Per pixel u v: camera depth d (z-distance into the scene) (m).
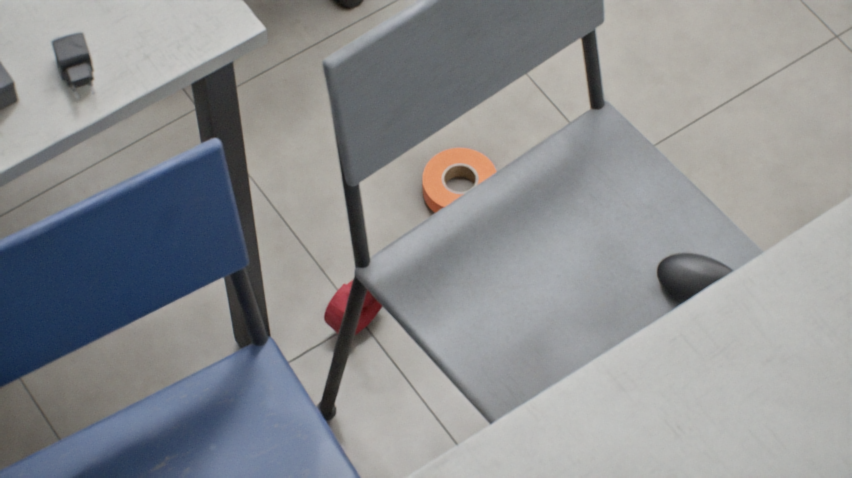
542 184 2.402
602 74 3.049
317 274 2.860
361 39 2.083
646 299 2.315
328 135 2.990
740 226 2.900
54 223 1.964
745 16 3.109
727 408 1.914
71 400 2.751
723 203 2.922
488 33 2.205
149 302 2.115
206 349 2.794
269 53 3.073
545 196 2.392
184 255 2.095
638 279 2.330
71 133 2.092
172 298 2.131
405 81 2.161
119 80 2.128
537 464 1.884
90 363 2.783
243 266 2.158
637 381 1.931
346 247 2.884
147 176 1.993
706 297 1.981
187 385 2.257
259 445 2.217
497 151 2.973
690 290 2.289
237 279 2.189
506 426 1.906
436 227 2.370
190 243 2.087
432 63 2.173
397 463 2.699
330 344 2.798
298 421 2.232
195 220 2.068
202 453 2.211
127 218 2.012
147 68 2.137
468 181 2.944
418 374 2.772
